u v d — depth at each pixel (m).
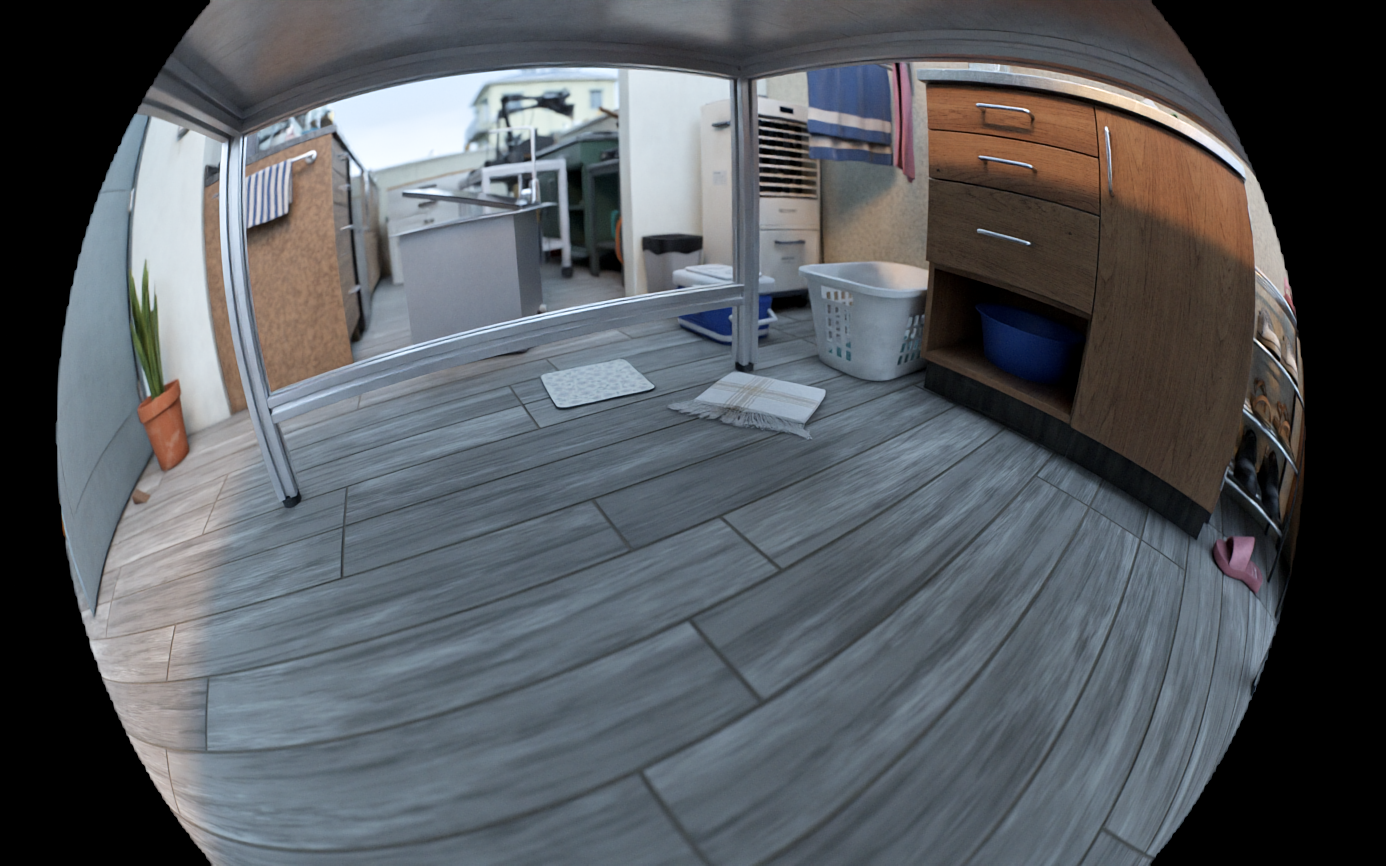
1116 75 0.285
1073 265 0.691
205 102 0.243
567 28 0.665
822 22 0.629
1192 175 0.326
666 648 0.543
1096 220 0.605
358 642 0.509
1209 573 0.424
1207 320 0.412
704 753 0.417
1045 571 0.579
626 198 1.822
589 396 1.175
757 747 0.420
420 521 0.751
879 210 1.619
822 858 0.299
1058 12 0.266
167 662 0.323
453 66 0.648
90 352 0.378
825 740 0.418
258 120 0.455
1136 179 0.476
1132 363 0.617
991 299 1.260
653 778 0.392
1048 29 0.335
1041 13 0.299
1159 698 0.295
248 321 0.602
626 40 0.780
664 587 0.633
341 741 0.368
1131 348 0.612
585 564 0.674
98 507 0.409
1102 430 0.714
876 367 1.218
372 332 1.996
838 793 0.360
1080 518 0.672
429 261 1.331
